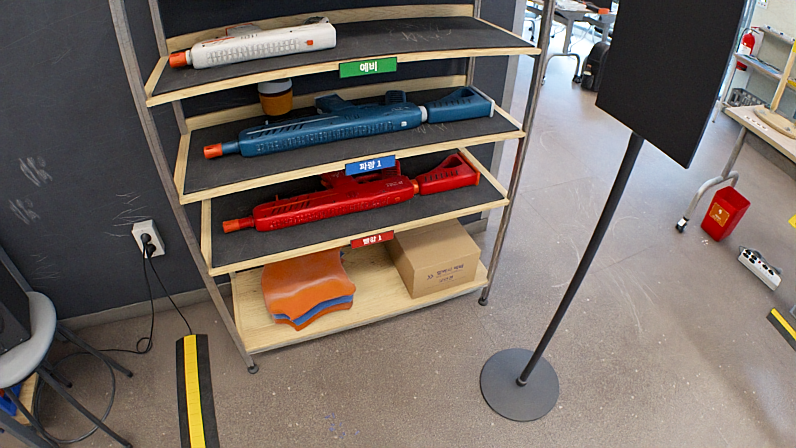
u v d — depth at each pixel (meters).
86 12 0.720
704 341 1.266
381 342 1.345
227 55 0.702
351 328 1.388
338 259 1.350
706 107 0.459
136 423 1.041
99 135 0.927
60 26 0.706
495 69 1.271
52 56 0.739
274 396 1.173
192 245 0.852
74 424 0.990
